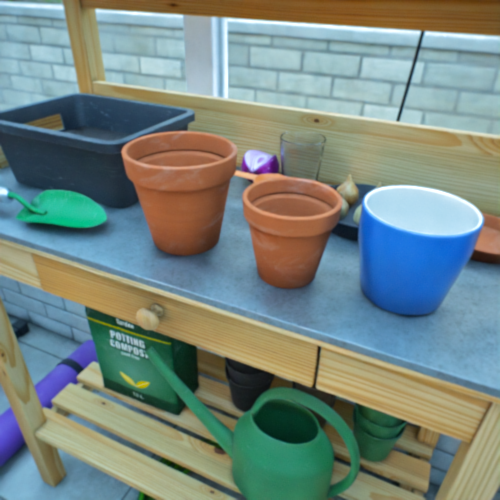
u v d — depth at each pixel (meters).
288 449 0.821
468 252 0.457
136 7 0.830
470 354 0.458
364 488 0.968
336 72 2.247
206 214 0.568
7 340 0.918
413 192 0.538
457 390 0.443
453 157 0.723
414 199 0.543
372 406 0.539
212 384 1.205
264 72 2.403
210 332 0.594
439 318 0.507
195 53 0.916
